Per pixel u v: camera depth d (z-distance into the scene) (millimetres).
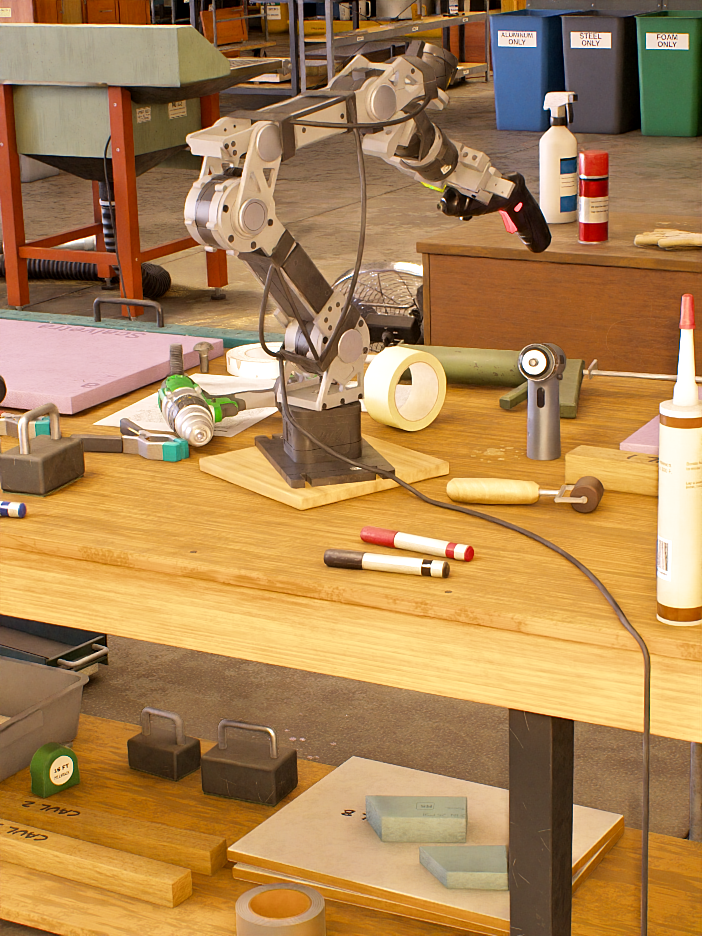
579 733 3930
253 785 3006
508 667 2053
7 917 2739
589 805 3631
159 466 2555
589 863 2770
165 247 7614
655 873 2774
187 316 7697
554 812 2206
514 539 2240
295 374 2753
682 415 1915
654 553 2182
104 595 2286
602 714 2014
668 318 4341
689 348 1915
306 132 2336
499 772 3773
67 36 7247
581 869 2752
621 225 4703
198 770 3134
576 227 4695
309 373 2480
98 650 4202
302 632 2166
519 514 2325
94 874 2779
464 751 3867
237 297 8010
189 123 7719
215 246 2321
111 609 2287
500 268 4502
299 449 2453
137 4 15717
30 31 7319
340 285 8178
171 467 2549
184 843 2818
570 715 2032
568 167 4713
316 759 3852
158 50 7077
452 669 2086
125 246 7403
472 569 2150
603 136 12289
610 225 4707
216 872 2814
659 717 1984
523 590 2083
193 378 2988
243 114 2336
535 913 2243
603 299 4402
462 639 2071
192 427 2584
